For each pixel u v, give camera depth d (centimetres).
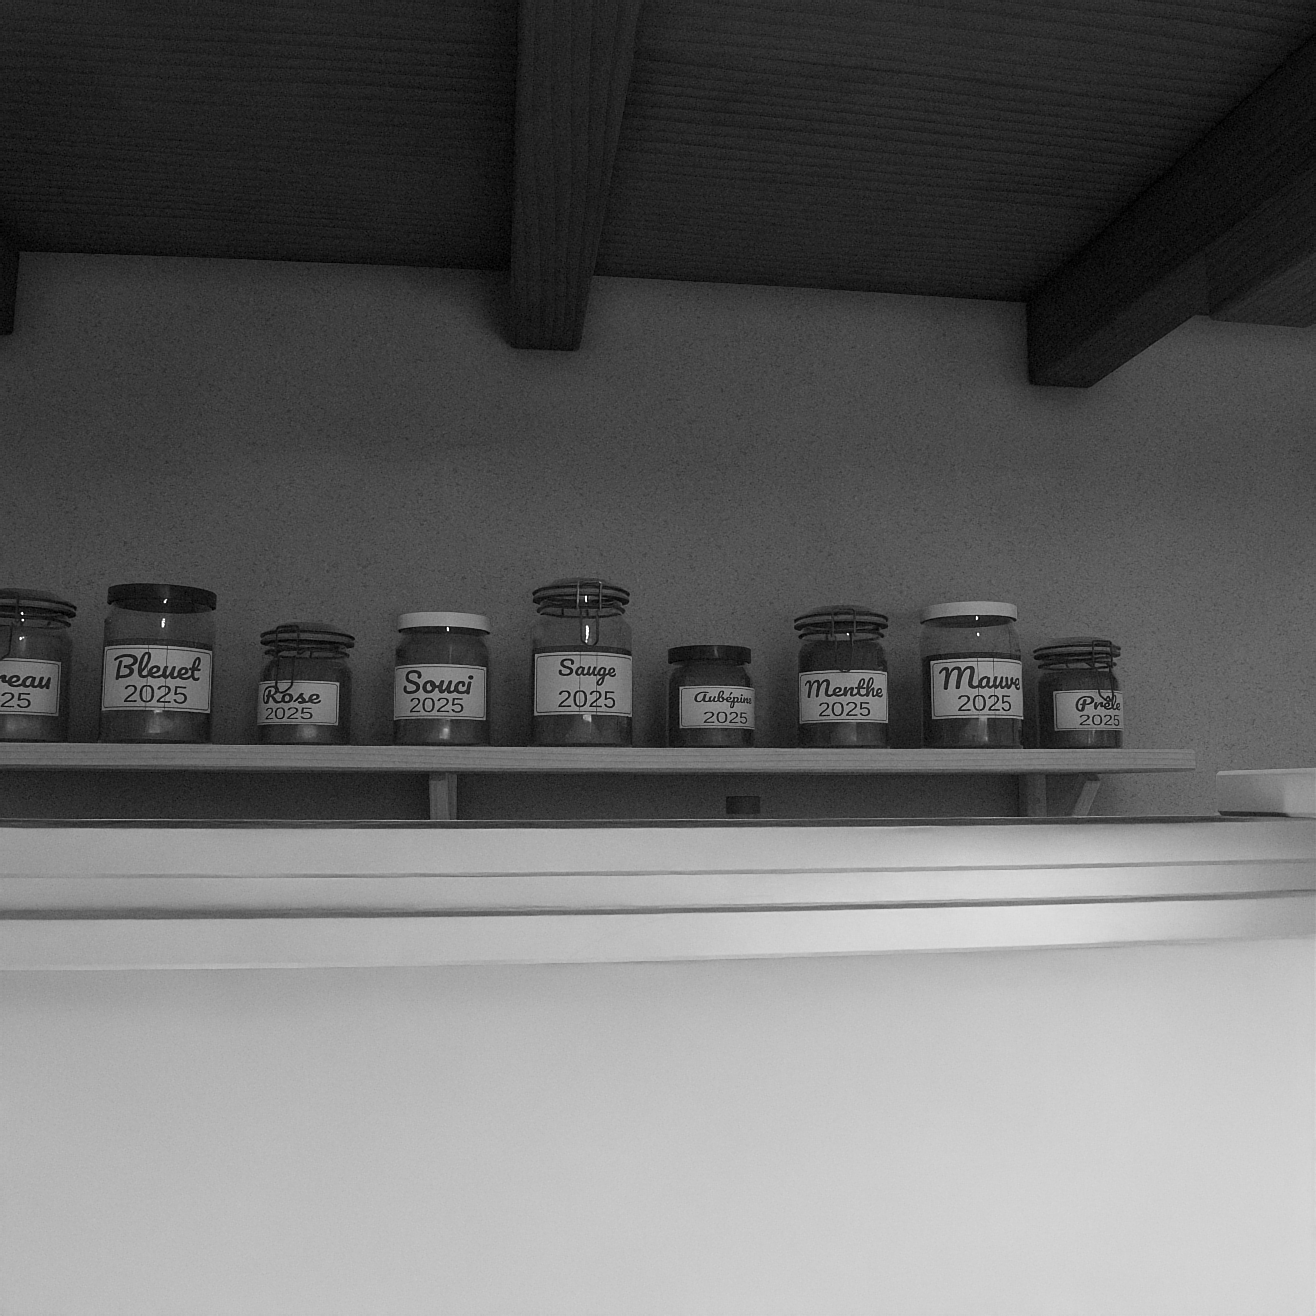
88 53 92.6
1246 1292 40.4
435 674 113.1
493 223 122.8
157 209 118.7
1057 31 90.4
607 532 132.3
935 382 139.6
